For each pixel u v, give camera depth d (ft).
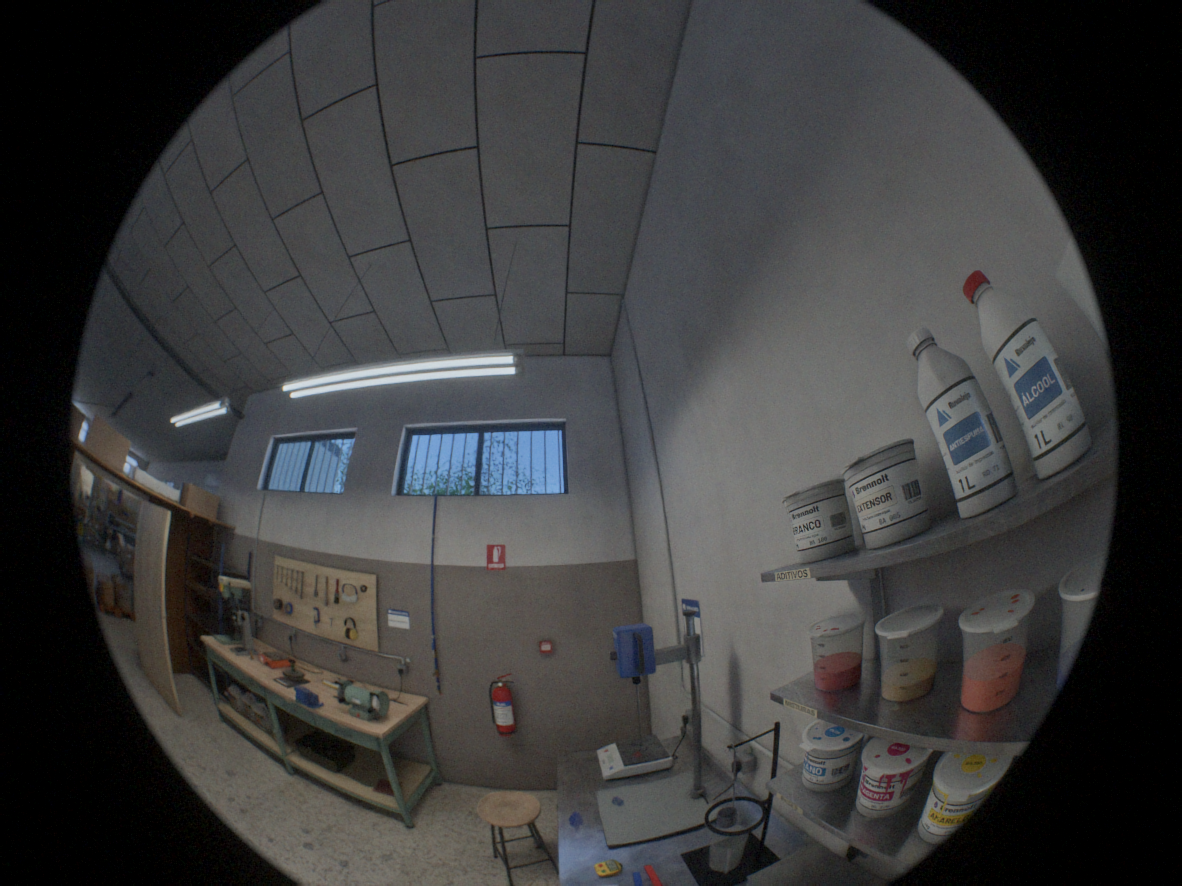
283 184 2.140
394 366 3.851
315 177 2.525
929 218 0.518
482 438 8.600
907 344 0.724
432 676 5.321
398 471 7.698
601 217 5.403
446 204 4.499
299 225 3.331
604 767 2.743
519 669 5.773
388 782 2.640
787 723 1.572
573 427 8.665
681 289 4.049
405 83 1.622
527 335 8.760
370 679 4.864
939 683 0.393
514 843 2.076
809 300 1.727
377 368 3.792
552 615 6.463
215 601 3.095
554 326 8.539
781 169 1.481
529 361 9.550
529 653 5.985
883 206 0.786
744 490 2.865
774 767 1.164
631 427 7.595
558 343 9.281
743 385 2.813
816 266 1.556
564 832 1.384
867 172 0.752
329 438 7.914
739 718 2.293
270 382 7.647
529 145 3.646
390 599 5.987
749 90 1.213
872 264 1.066
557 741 4.981
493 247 5.812
